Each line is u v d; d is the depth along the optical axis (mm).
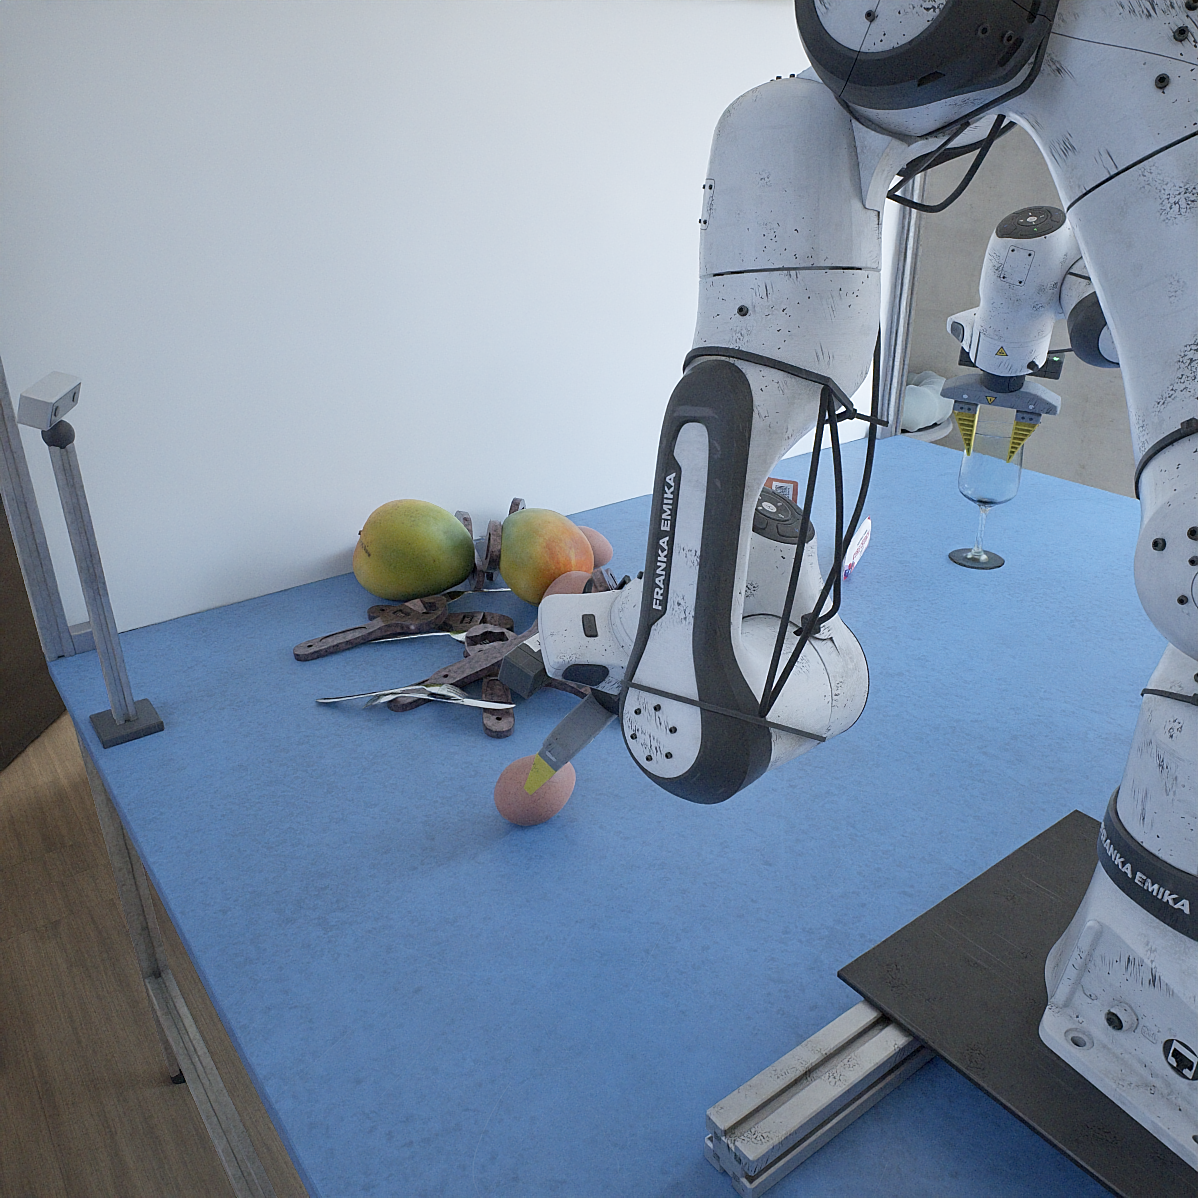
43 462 1127
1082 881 751
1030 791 931
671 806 916
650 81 1427
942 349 2573
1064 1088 589
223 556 1289
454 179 1304
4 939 1741
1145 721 567
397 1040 683
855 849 859
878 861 845
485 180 1330
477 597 1327
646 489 1686
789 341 568
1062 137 498
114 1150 1375
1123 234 485
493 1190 585
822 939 764
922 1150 604
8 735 2207
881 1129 618
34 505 1109
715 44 1471
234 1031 691
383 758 990
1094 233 501
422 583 1273
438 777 961
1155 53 456
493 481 1498
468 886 822
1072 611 1273
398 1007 709
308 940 768
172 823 899
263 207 1176
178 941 1736
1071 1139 559
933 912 724
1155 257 475
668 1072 658
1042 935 702
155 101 1073
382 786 948
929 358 2611
